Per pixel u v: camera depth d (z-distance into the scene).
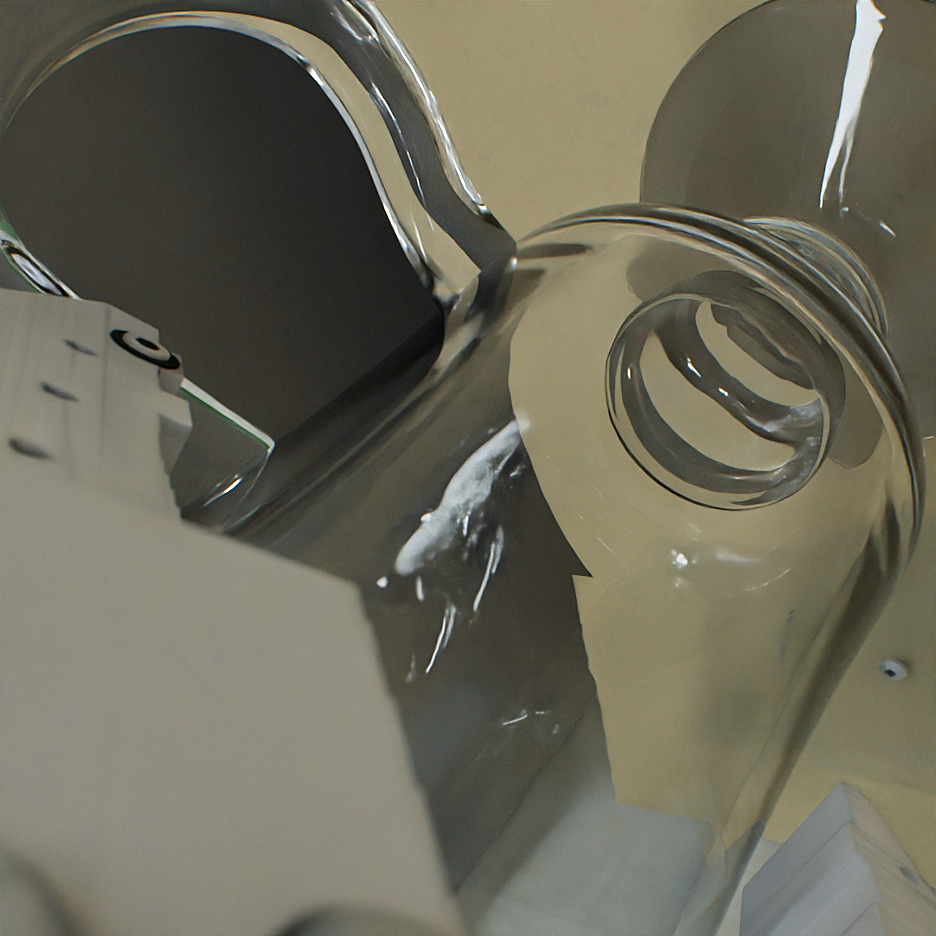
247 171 0.222
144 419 0.068
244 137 0.220
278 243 0.231
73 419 0.062
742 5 0.157
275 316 0.234
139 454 0.063
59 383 0.066
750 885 0.098
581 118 0.183
